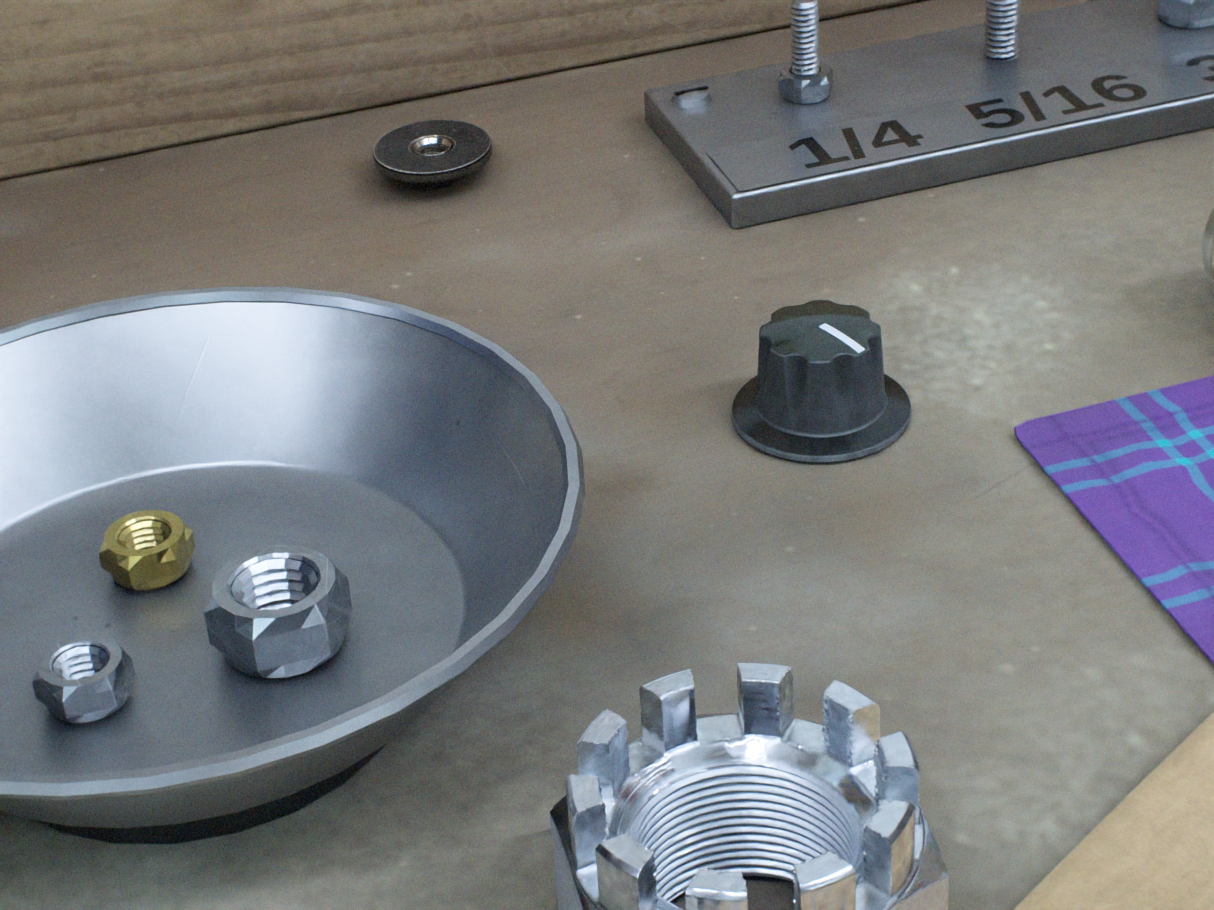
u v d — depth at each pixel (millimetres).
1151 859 325
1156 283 463
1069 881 322
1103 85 517
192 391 406
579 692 371
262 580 363
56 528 394
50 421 401
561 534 342
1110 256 473
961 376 439
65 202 520
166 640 367
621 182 512
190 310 407
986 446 420
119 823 328
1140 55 529
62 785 303
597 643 381
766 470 418
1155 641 372
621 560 399
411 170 505
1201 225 481
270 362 405
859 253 480
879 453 420
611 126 534
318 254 493
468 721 367
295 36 534
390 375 398
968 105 513
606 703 368
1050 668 369
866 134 505
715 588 391
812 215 494
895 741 306
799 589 389
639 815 315
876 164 494
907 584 388
